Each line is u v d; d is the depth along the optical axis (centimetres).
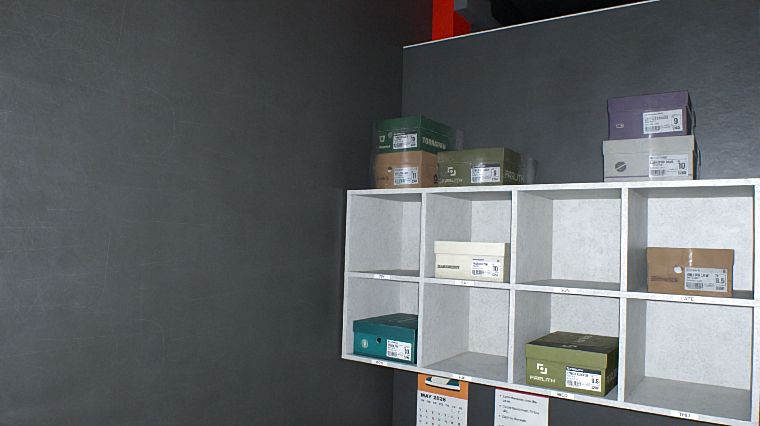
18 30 119.3
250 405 177.0
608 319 196.3
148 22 146.7
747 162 174.9
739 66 177.5
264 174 182.6
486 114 229.1
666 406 151.7
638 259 174.5
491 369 194.3
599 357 161.8
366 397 230.4
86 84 132.7
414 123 203.7
